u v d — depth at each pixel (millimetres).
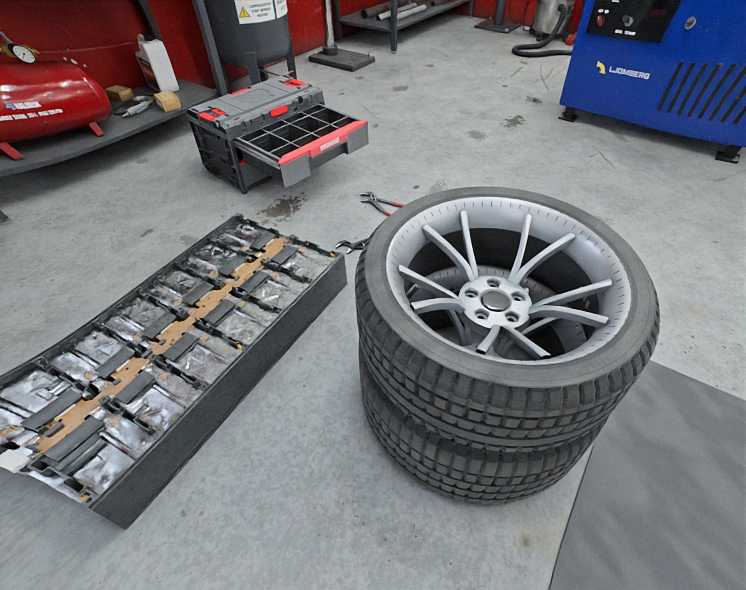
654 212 2023
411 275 975
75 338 1273
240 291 1474
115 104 2388
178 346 1254
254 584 965
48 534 1060
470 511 1080
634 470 1150
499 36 4040
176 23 2647
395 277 947
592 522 1058
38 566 1026
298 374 1363
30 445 1061
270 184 2151
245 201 2042
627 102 2456
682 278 1701
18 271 1681
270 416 1260
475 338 1474
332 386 1333
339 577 975
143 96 2375
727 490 1129
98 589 984
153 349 1258
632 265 955
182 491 1103
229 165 2028
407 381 821
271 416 1260
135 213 1965
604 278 980
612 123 2714
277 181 2171
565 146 2477
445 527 1053
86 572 1005
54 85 1924
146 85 2597
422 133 2573
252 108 1990
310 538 1031
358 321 965
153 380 1176
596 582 976
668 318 1549
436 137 2538
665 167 2329
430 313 1351
